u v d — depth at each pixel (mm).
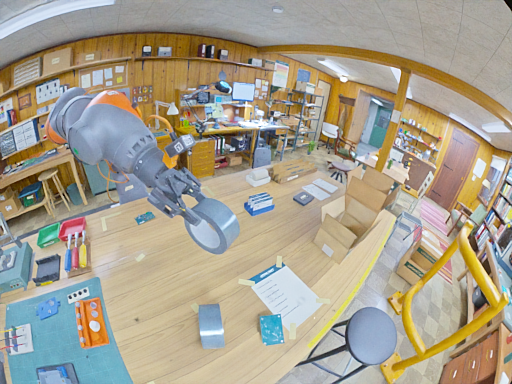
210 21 1571
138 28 1459
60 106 349
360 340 544
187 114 2671
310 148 4347
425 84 1592
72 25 686
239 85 2593
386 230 800
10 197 1071
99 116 250
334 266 603
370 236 754
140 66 1939
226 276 541
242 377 291
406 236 1960
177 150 299
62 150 1549
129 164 301
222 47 2497
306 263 611
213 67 2637
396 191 740
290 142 4602
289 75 3691
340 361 869
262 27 1717
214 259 591
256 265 590
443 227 2371
